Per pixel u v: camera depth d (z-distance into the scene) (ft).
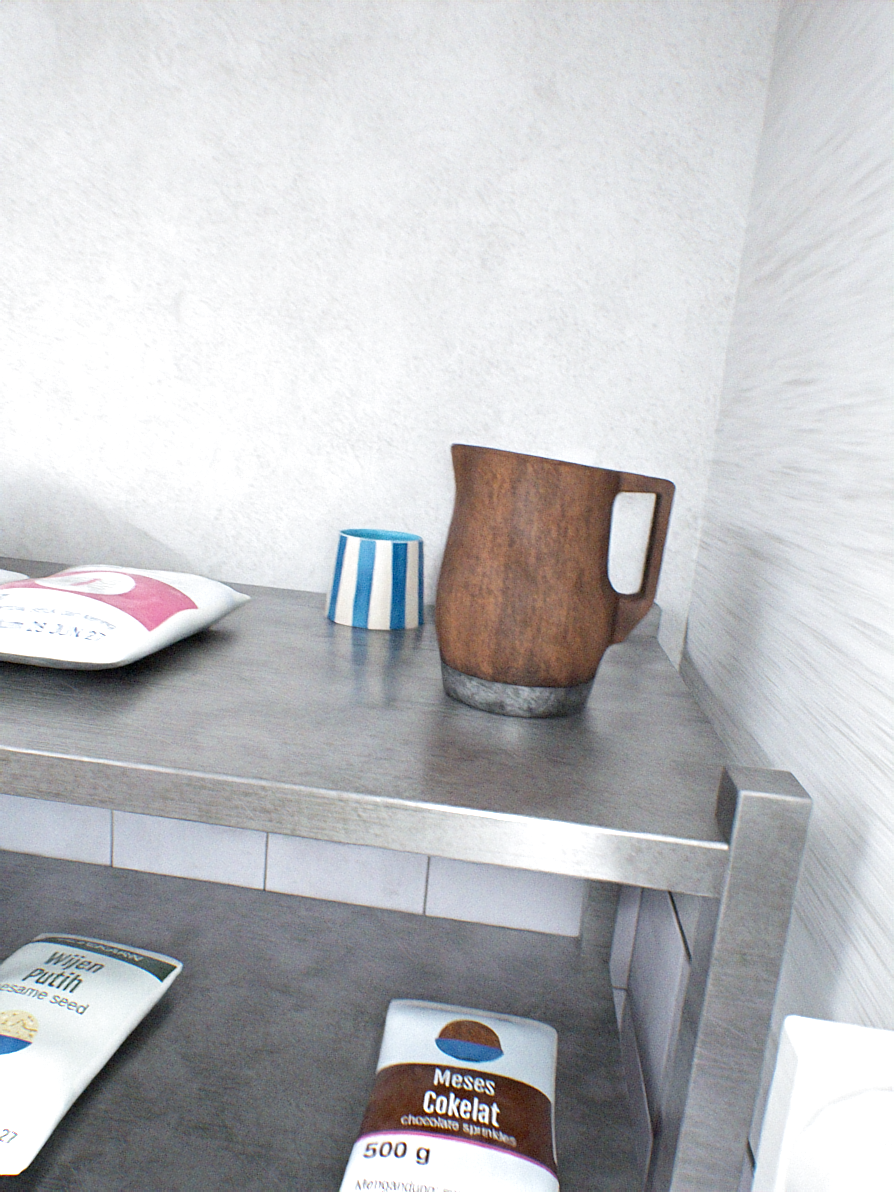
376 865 3.071
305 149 2.639
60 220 2.780
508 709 1.741
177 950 2.732
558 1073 2.345
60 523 2.986
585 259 2.596
